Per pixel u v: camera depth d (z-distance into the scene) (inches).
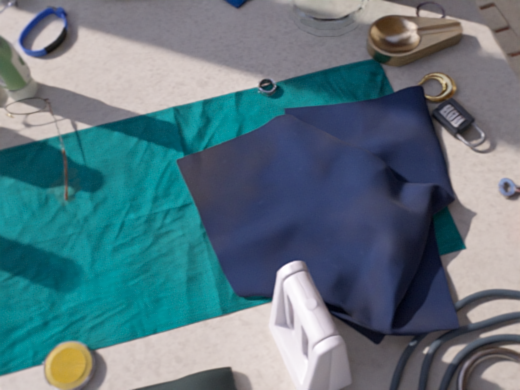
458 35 32.60
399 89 32.02
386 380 25.29
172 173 30.21
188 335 26.50
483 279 27.11
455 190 29.18
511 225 28.24
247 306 26.95
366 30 33.95
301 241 28.15
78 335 26.66
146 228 28.89
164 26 34.70
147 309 27.07
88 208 29.51
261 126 31.09
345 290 26.61
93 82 33.07
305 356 24.08
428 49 32.43
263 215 28.86
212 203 29.27
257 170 30.03
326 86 32.26
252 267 27.41
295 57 33.28
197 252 28.21
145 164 30.51
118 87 32.84
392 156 29.56
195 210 29.18
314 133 30.09
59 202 29.72
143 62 33.56
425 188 27.65
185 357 26.07
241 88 32.47
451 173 29.61
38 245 28.71
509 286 26.91
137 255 28.28
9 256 28.52
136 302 27.24
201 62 33.39
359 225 27.40
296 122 30.61
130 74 33.21
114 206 29.50
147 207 29.40
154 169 30.36
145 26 34.76
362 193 27.78
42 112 32.29
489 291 26.52
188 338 26.44
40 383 25.82
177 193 29.68
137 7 35.45
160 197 29.62
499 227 28.22
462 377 24.83
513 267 27.31
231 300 27.09
